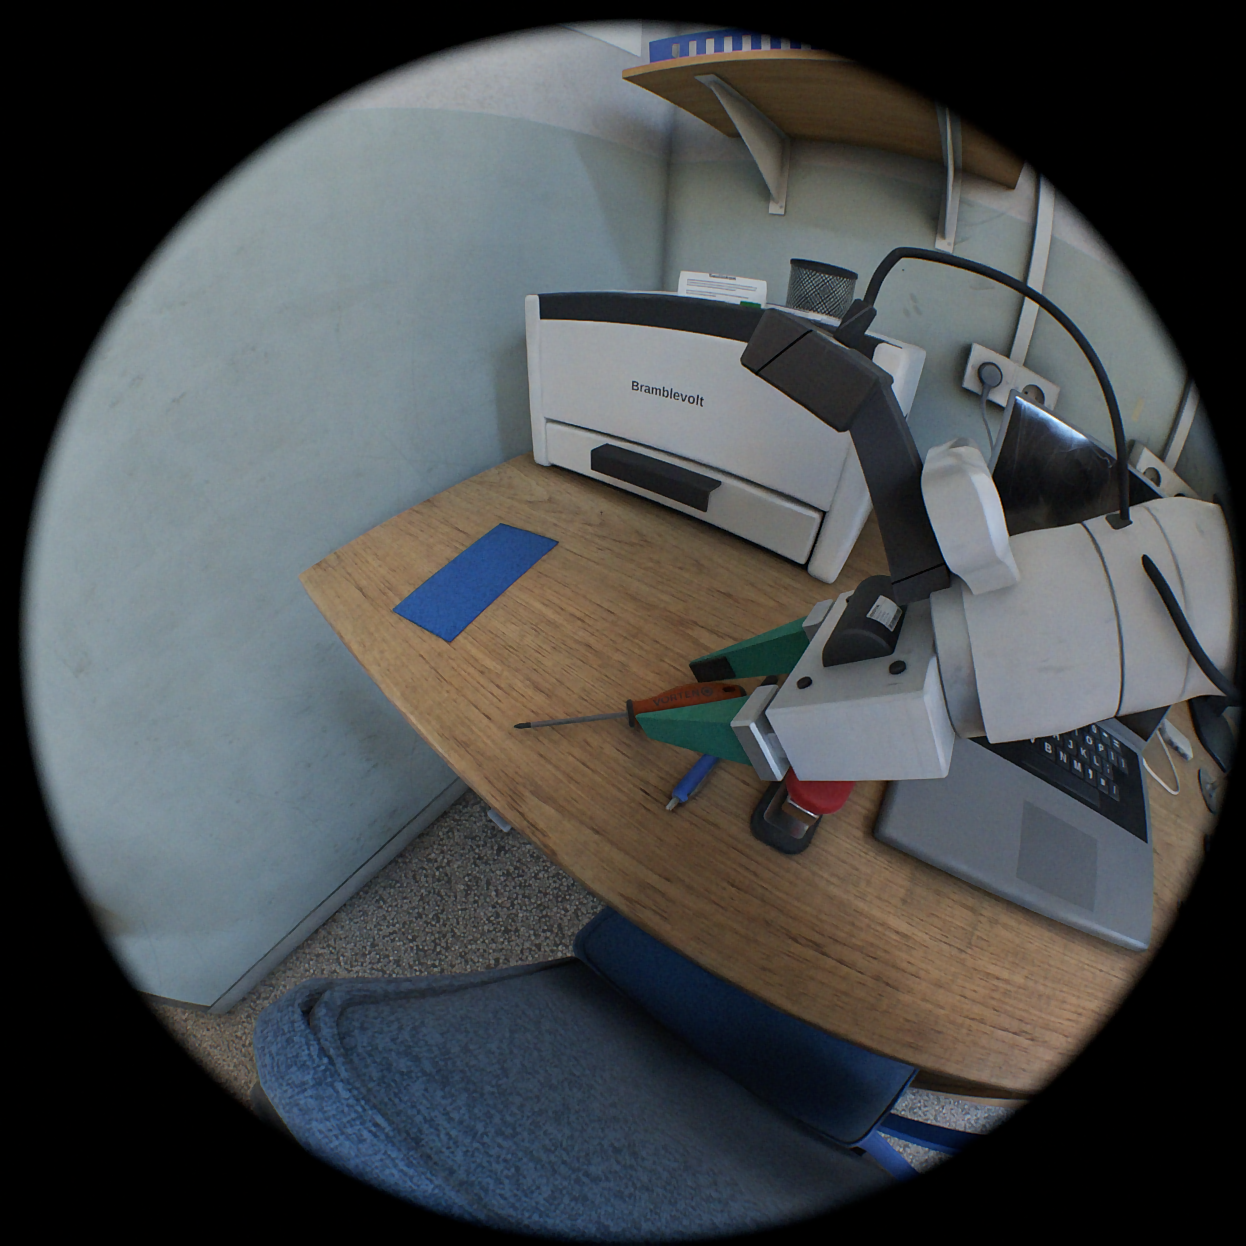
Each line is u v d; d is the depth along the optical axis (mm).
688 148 425
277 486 350
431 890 775
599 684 290
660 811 229
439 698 274
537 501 460
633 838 217
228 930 428
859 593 165
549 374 423
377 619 323
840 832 218
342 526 449
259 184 125
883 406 105
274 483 346
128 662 243
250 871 469
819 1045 285
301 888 588
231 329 213
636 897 194
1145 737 209
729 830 221
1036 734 99
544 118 275
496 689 282
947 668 115
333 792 602
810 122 259
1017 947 145
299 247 214
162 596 269
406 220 282
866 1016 139
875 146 268
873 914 181
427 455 504
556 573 371
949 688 116
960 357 440
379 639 308
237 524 326
